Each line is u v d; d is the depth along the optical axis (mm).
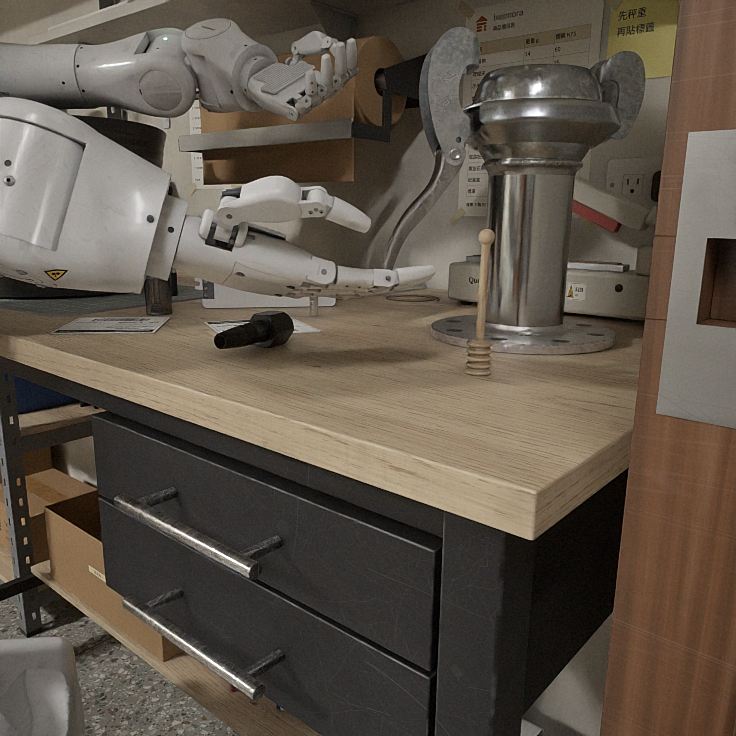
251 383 486
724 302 245
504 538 355
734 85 218
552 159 600
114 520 641
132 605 554
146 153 929
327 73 726
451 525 376
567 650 583
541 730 944
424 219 1107
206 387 473
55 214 392
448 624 389
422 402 443
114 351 588
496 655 372
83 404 1741
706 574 250
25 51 869
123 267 407
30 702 937
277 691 513
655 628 266
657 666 269
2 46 872
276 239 430
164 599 566
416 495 349
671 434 250
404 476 352
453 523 374
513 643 385
